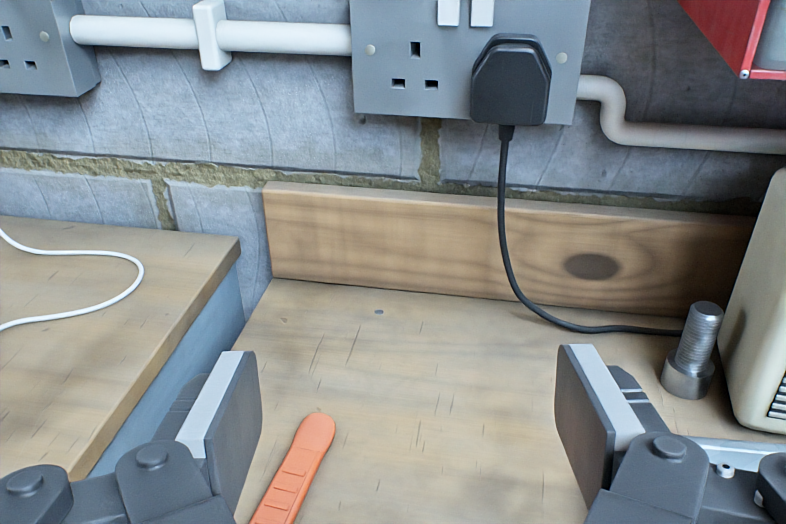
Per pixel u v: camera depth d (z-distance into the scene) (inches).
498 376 18.24
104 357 17.29
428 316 20.52
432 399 17.54
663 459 4.18
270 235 21.34
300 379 18.23
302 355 19.06
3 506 3.96
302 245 21.32
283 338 19.71
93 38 18.62
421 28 16.36
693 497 3.84
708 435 16.40
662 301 20.01
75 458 14.52
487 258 20.31
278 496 14.65
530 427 16.68
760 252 15.96
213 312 21.26
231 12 18.48
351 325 20.19
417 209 19.82
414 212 19.89
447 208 19.61
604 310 20.60
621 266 19.61
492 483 15.27
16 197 23.58
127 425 16.72
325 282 22.00
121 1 18.89
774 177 15.82
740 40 11.00
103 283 20.12
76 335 18.06
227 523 3.48
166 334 18.07
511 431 16.58
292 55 18.84
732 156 18.13
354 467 15.70
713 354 18.90
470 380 18.12
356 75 17.32
